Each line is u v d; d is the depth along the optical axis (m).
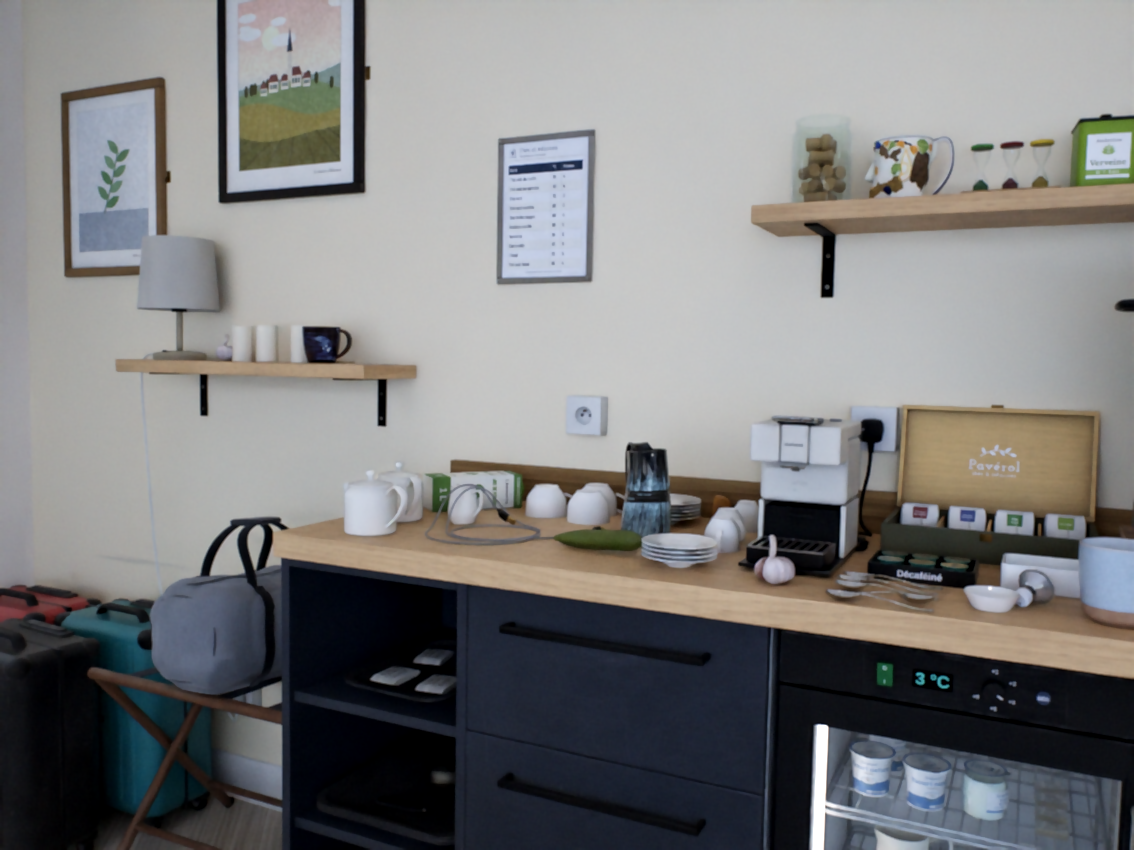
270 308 2.465
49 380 2.872
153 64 2.603
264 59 2.412
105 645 2.388
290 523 2.477
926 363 1.762
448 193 2.204
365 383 2.342
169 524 2.677
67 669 2.203
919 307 1.762
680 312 1.970
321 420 2.411
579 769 1.480
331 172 2.337
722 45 1.899
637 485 1.670
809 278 1.849
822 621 1.277
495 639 1.535
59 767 2.198
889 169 1.629
